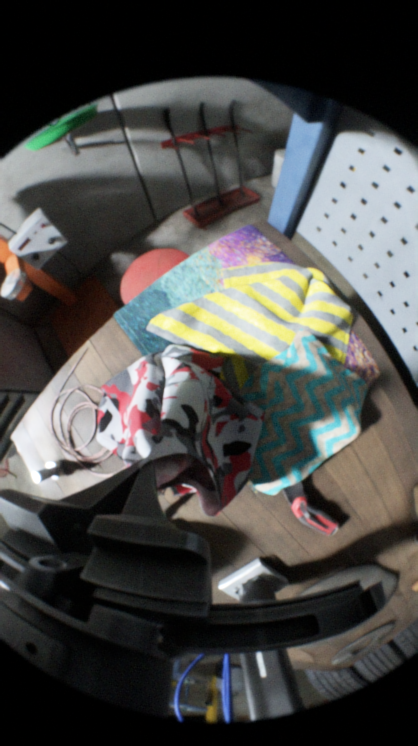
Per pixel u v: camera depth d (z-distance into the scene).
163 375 0.276
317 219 0.259
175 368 0.237
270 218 0.310
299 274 0.284
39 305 1.089
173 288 0.317
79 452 0.316
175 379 0.214
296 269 0.303
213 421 0.264
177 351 0.299
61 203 0.595
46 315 1.208
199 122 0.483
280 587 0.286
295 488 0.296
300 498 0.291
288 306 0.292
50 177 0.395
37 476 0.251
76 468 0.316
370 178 0.118
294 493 0.296
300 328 0.279
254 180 1.213
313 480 0.310
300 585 0.304
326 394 0.272
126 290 0.754
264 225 0.321
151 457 0.113
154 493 0.081
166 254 0.751
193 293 0.318
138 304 0.315
